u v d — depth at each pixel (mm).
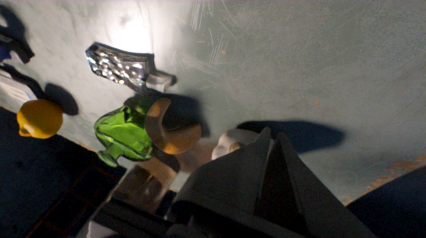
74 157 2135
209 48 218
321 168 262
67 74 359
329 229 65
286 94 216
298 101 216
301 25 174
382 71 176
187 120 306
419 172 1095
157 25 226
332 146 235
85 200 1923
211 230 62
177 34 223
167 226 62
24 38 344
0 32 363
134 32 244
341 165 247
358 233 67
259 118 250
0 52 353
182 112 299
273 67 204
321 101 206
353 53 174
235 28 195
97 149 521
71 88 383
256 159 90
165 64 256
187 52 232
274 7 173
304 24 173
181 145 305
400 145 208
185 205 61
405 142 205
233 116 265
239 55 210
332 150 238
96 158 2081
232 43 205
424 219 1279
